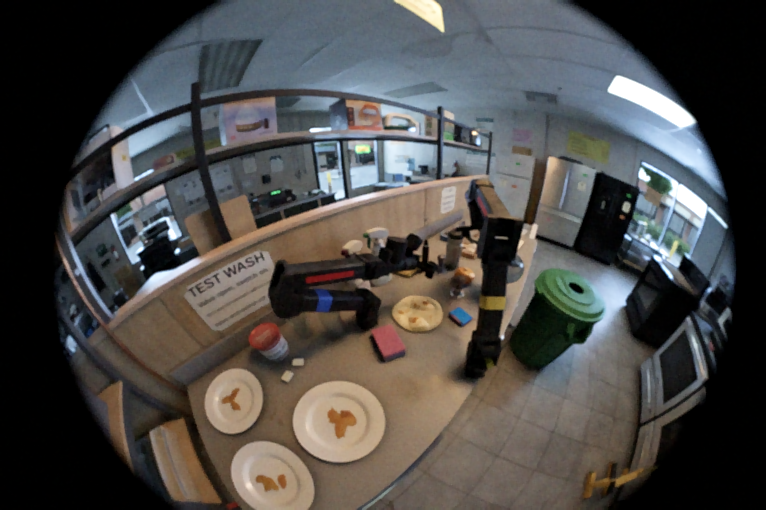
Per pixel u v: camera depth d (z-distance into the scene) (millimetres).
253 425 311
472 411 1008
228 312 467
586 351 1190
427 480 627
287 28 418
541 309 1025
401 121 4493
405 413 385
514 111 2658
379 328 584
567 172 2222
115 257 1121
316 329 619
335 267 434
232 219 466
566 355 1222
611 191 1779
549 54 531
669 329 634
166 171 240
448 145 1472
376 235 690
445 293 760
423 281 831
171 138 1351
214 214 395
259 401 364
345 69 1450
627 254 2097
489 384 1165
